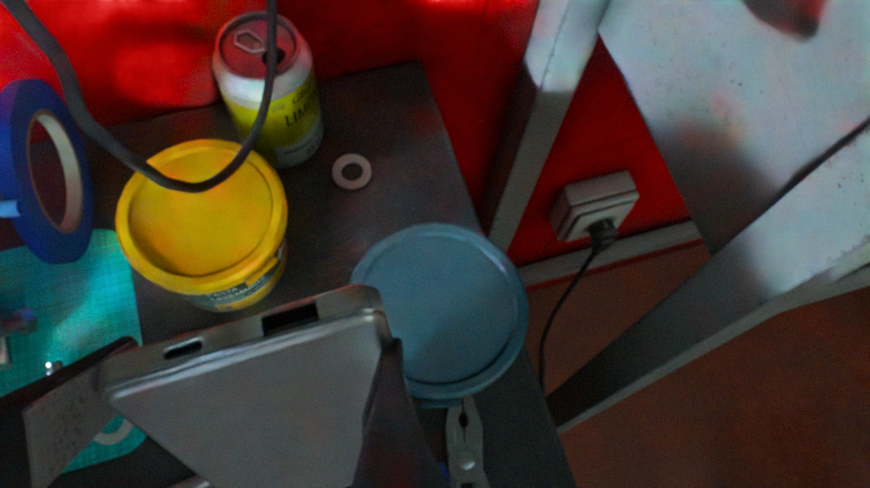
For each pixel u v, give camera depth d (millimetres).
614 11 517
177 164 439
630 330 548
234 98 443
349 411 185
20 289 482
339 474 222
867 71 311
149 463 442
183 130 542
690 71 443
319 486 226
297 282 495
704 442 1305
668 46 459
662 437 1305
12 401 128
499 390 470
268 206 430
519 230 1051
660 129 496
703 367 1364
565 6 514
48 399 133
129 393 147
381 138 546
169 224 422
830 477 1289
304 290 493
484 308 413
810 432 1321
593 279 1429
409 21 537
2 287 482
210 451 181
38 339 469
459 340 405
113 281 487
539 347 1366
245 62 436
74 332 472
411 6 522
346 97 561
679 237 1238
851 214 295
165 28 469
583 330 1384
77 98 248
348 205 521
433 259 425
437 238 431
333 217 517
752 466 1291
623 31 511
